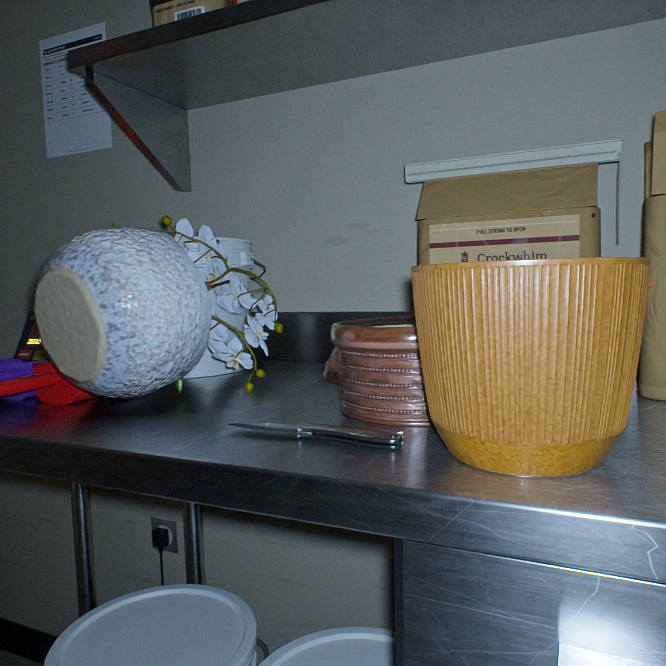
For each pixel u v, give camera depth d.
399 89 1.002
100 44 0.919
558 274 0.386
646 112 0.848
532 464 0.423
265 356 1.137
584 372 0.399
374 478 0.436
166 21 0.981
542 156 0.784
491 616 0.406
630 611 0.367
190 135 1.199
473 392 0.425
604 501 0.379
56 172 1.373
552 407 0.404
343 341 0.617
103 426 0.627
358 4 0.761
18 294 1.468
